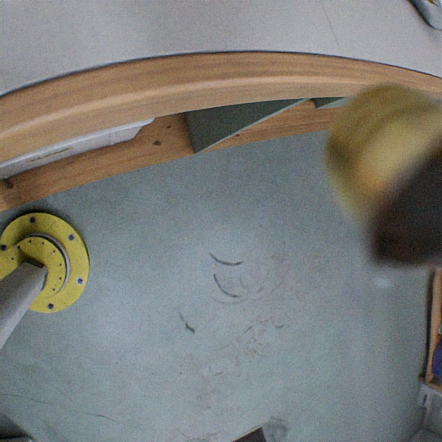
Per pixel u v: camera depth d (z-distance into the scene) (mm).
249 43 124
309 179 1266
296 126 1096
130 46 102
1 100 81
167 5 106
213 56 117
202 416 1105
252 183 1146
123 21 99
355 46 158
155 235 1000
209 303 1095
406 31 194
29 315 812
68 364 869
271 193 1185
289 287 1249
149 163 874
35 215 783
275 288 1217
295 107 718
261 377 1222
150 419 1004
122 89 102
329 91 174
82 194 888
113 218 937
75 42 92
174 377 1045
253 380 1204
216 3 116
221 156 1087
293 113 716
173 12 108
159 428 1021
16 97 84
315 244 1298
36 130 95
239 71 122
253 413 1222
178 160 1021
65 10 88
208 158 1067
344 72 151
